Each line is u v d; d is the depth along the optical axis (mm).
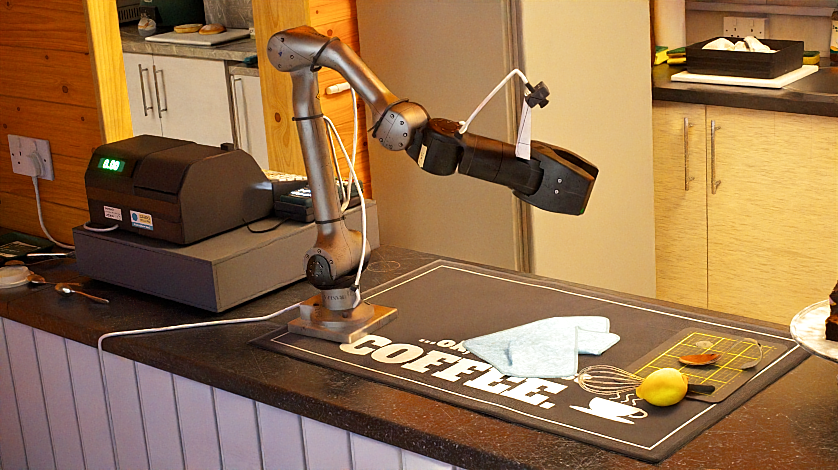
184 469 2386
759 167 3872
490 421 1929
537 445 1847
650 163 3865
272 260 2486
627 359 2096
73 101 2759
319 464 2127
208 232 2491
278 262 2498
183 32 5585
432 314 2342
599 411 1928
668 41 4454
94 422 2535
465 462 1868
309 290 2514
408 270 2582
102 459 2552
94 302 2534
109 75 2677
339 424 2022
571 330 2196
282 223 2566
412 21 3568
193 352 2260
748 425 1858
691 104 3963
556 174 2085
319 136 2222
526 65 3366
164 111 5637
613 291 2395
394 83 3669
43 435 2675
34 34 2787
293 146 3744
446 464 1938
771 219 3891
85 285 2633
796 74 3950
